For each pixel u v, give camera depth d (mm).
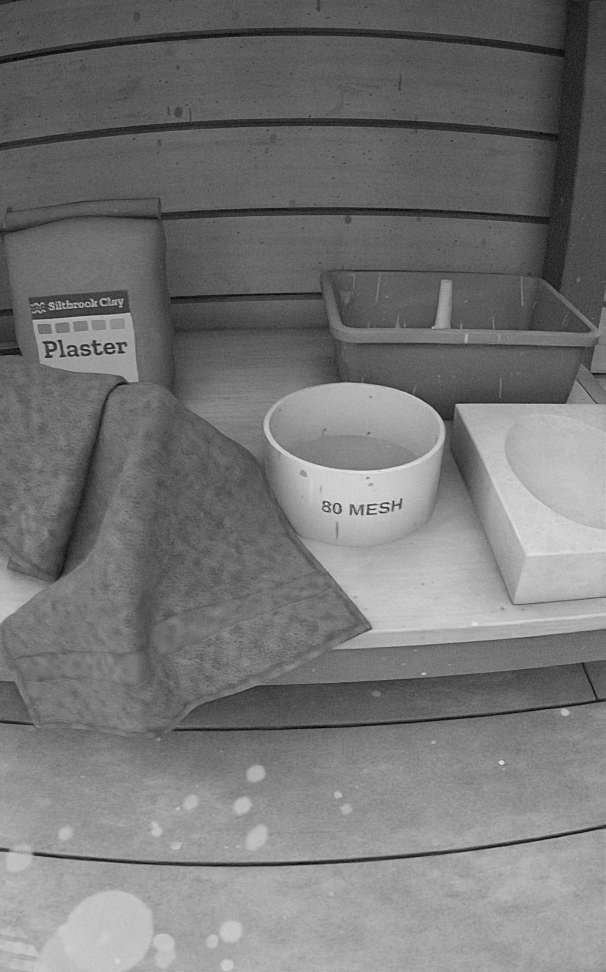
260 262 877
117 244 616
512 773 573
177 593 470
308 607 478
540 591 475
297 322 930
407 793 562
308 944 444
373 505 517
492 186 825
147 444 447
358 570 516
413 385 672
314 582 500
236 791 565
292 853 514
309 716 636
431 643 475
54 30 675
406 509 532
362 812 547
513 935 440
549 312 748
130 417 455
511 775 571
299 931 454
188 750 600
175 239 852
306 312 922
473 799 553
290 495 537
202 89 740
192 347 864
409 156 801
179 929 451
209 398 746
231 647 456
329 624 465
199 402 739
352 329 626
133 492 434
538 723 619
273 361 825
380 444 636
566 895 465
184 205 826
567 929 438
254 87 742
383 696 655
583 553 456
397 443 636
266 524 538
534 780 565
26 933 433
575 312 687
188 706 464
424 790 564
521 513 492
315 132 780
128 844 514
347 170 810
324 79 740
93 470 494
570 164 747
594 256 800
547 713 628
